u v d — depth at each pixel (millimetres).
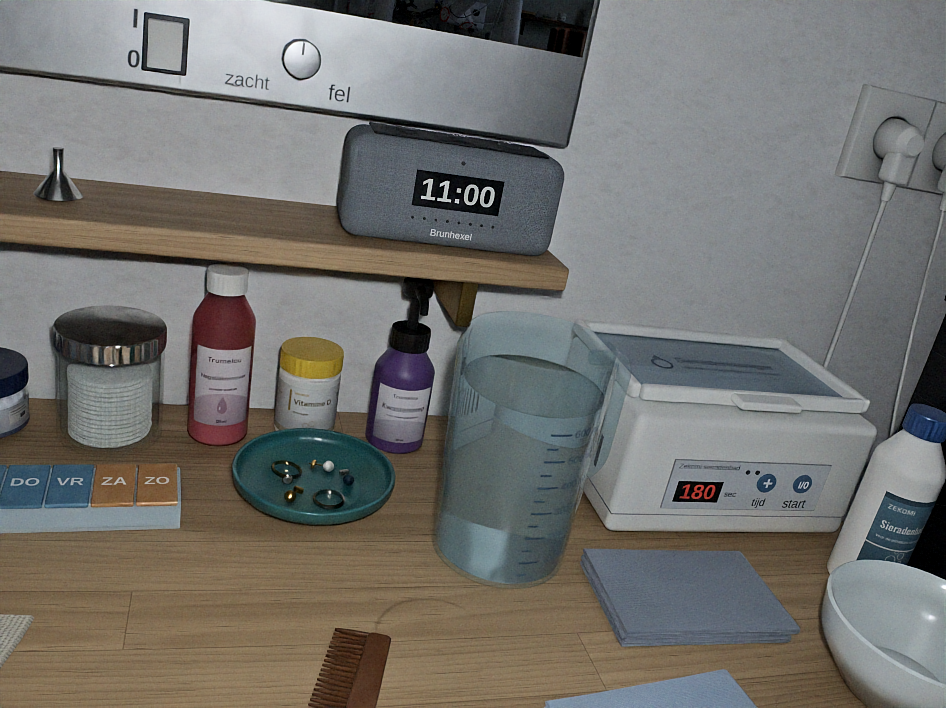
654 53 637
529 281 568
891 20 676
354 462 590
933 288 808
